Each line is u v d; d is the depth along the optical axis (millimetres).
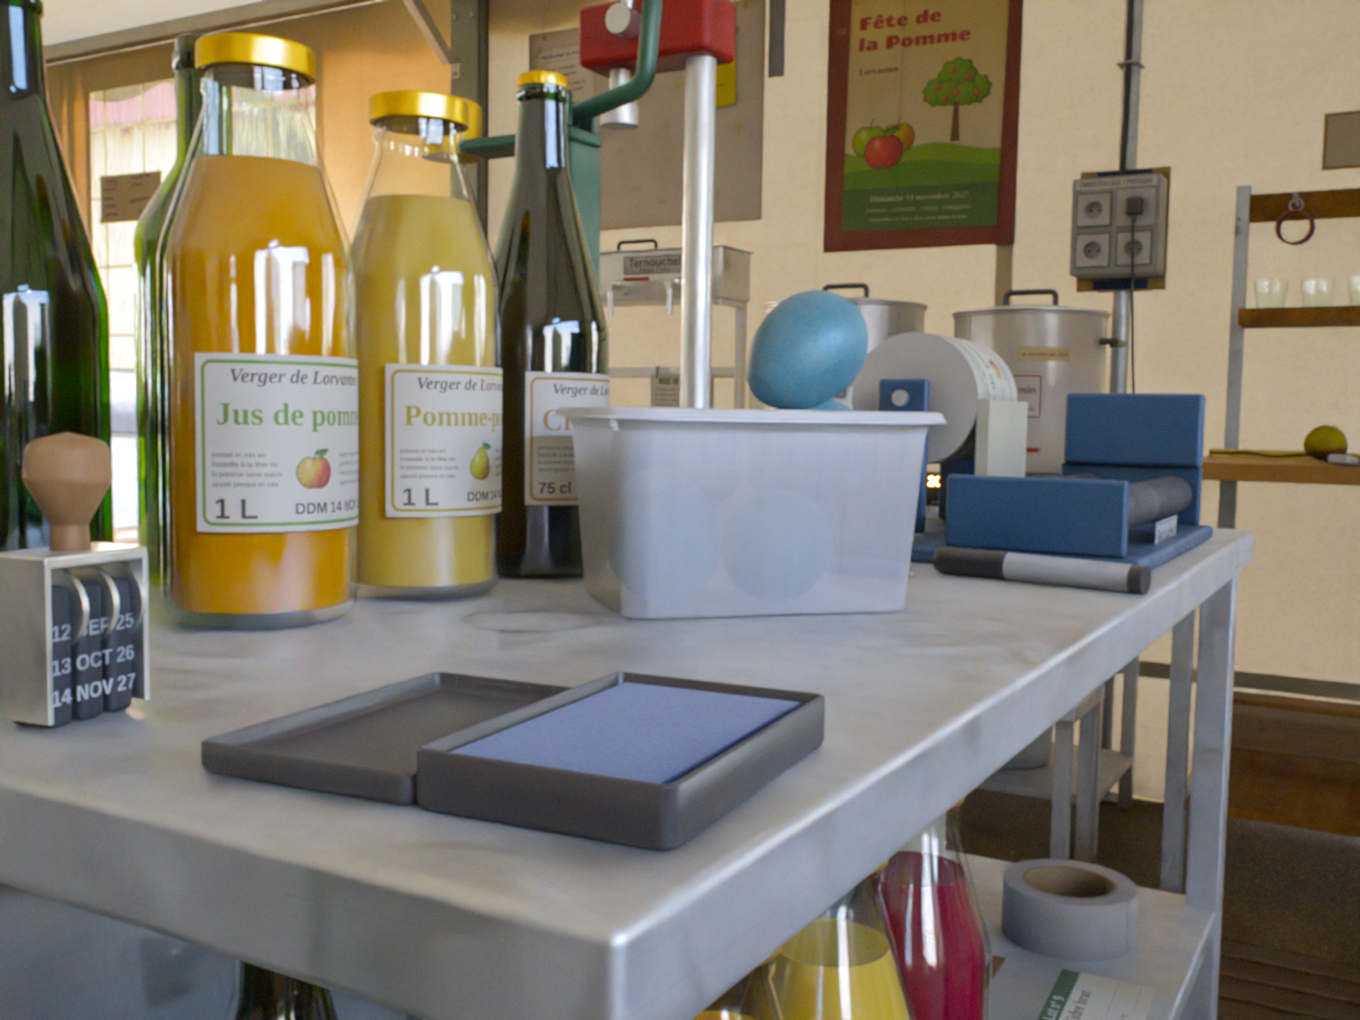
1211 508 3005
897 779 377
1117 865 2645
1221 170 2949
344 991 284
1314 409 2883
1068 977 1049
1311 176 2859
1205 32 2949
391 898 275
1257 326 2748
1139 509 884
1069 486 830
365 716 402
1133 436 1108
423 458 653
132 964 606
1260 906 2434
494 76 3952
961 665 517
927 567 855
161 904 313
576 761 314
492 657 517
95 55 4925
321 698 439
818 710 378
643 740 335
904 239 3314
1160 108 3008
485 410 673
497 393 685
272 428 559
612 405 3821
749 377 677
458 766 311
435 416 653
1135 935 1108
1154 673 3090
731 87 3531
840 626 608
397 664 500
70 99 4965
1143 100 3026
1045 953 1092
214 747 344
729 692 398
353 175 4272
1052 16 3119
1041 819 2942
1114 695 3144
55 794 332
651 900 262
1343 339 2846
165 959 622
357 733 381
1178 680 2360
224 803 321
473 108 1098
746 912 293
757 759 334
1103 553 822
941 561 813
